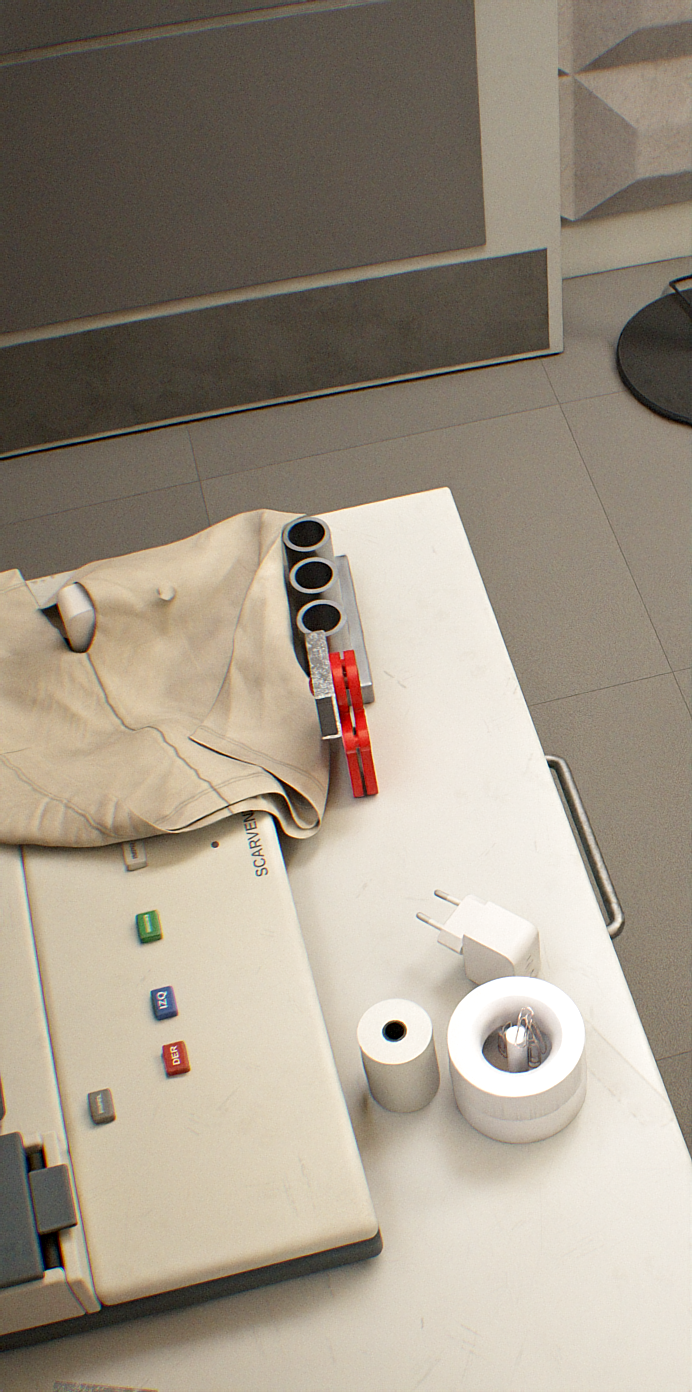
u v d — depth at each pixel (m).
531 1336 0.952
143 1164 0.950
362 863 1.124
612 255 2.799
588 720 2.305
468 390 2.652
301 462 2.557
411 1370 0.938
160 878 1.056
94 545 2.455
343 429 2.598
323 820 1.142
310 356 2.565
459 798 1.155
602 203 2.690
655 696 2.331
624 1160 1.015
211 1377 0.930
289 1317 0.952
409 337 2.591
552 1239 0.985
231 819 1.082
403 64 2.244
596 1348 0.950
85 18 2.065
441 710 1.196
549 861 1.130
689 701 2.328
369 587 1.256
